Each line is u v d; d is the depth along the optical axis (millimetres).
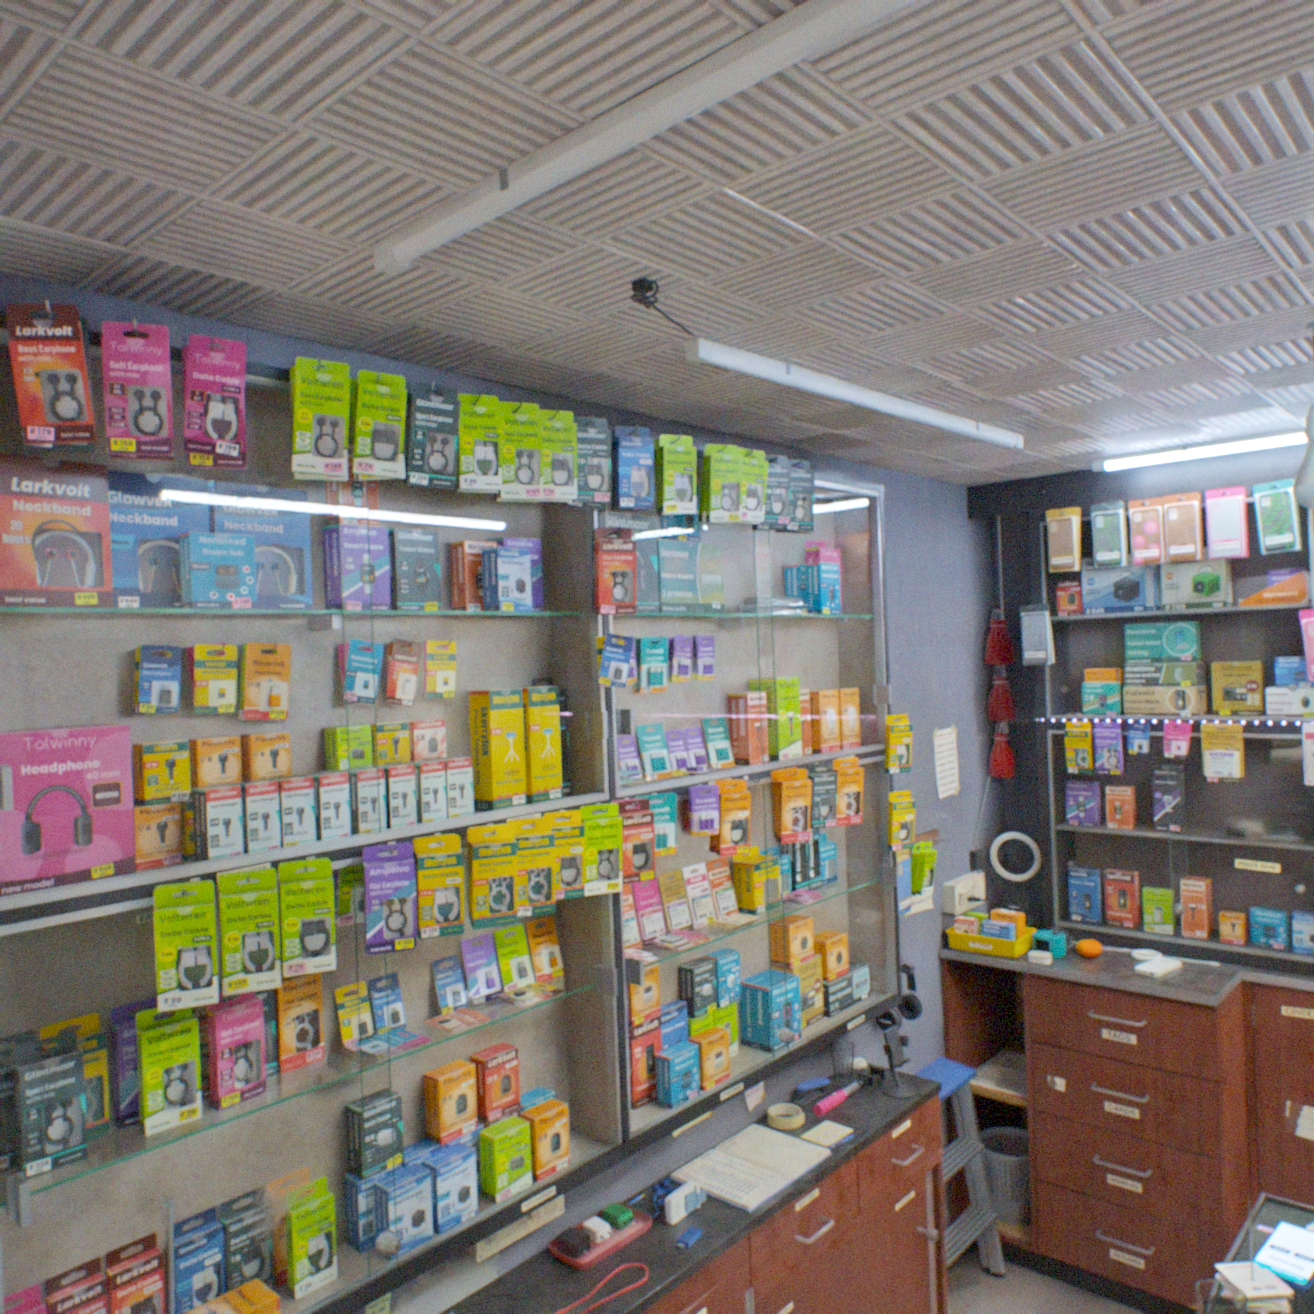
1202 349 1910
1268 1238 1617
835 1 816
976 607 3467
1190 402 2340
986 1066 3321
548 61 907
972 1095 3117
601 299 1522
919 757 3143
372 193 1153
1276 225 1336
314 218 1208
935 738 3222
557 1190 1802
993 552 3580
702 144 1071
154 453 1258
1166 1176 2785
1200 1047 2719
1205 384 2163
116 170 1073
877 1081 2674
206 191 1127
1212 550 2906
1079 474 3179
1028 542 3510
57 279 1366
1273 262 1470
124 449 1245
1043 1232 3017
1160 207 1272
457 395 1597
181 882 1332
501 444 1651
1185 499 2976
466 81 939
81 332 1197
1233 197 1251
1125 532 3079
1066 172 1166
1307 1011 2786
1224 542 2883
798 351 1814
